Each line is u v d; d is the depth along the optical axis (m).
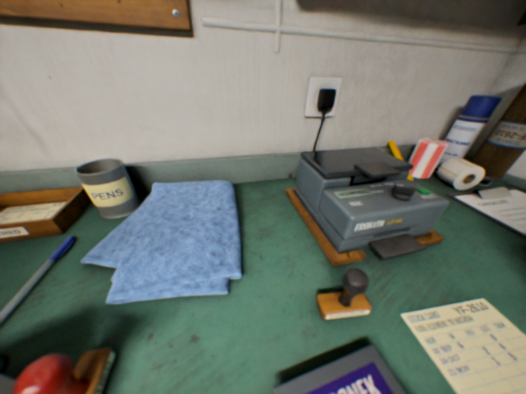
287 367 0.192
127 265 0.254
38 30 0.289
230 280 0.270
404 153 0.594
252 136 0.466
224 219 0.333
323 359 0.198
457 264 0.305
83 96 0.345
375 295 0.258
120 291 0.236
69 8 0.275
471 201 0.456
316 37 0.385
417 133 0.594
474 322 0.232
